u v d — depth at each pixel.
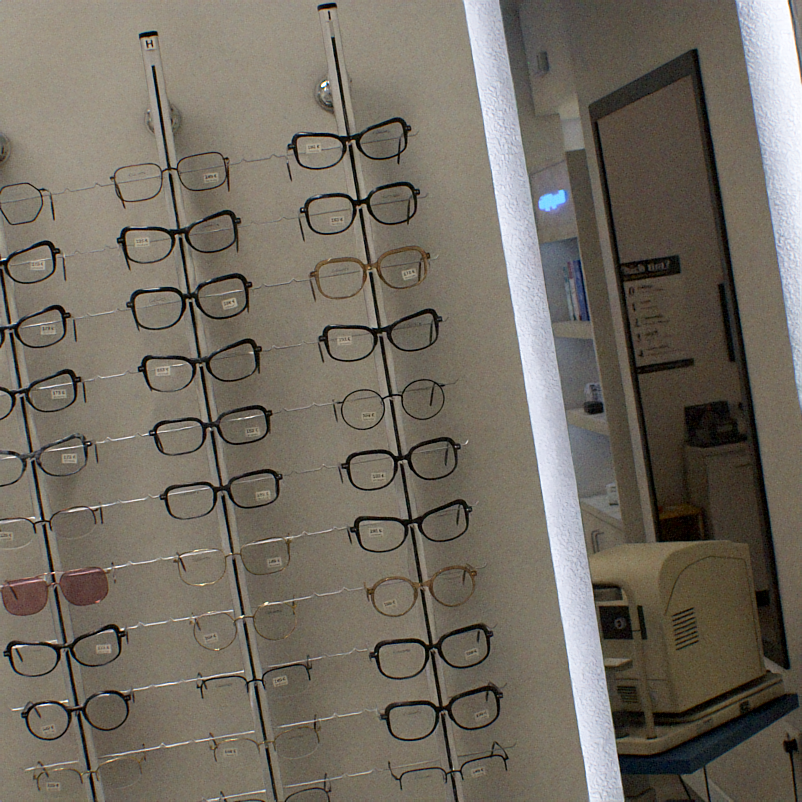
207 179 2.371
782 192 2.704
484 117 2.656
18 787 2.548
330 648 2.582
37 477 2.389
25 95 2.501
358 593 2.582
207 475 2.553
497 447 2.590
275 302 2.550
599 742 2.719
